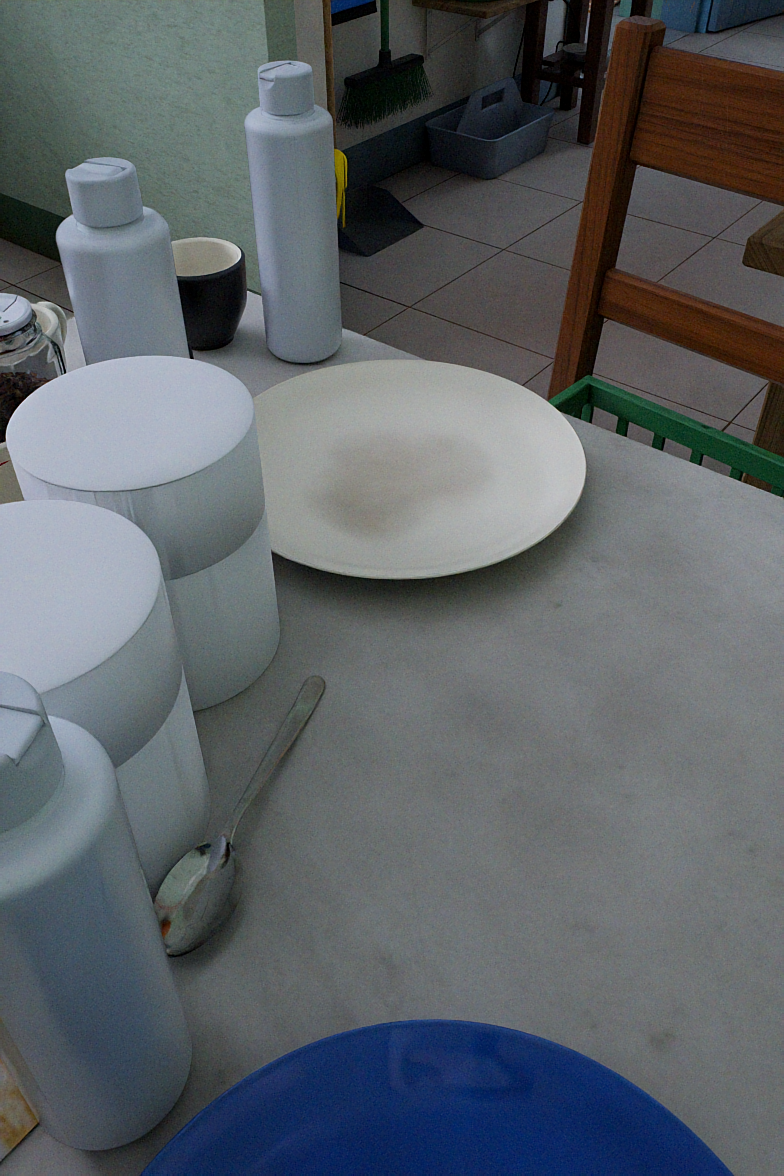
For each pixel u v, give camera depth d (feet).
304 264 1.921
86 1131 0.914
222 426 1.194
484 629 1.498
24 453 1.157
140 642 0.956
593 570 1.596
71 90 6.945
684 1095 1.004
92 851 0.690
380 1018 1.063
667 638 1.482
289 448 1.808
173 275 1.490
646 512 1.706
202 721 1.369
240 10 5.636
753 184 2.578
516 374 6.853
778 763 1.310
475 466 1.775
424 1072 0.977
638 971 1.100
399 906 1.160
